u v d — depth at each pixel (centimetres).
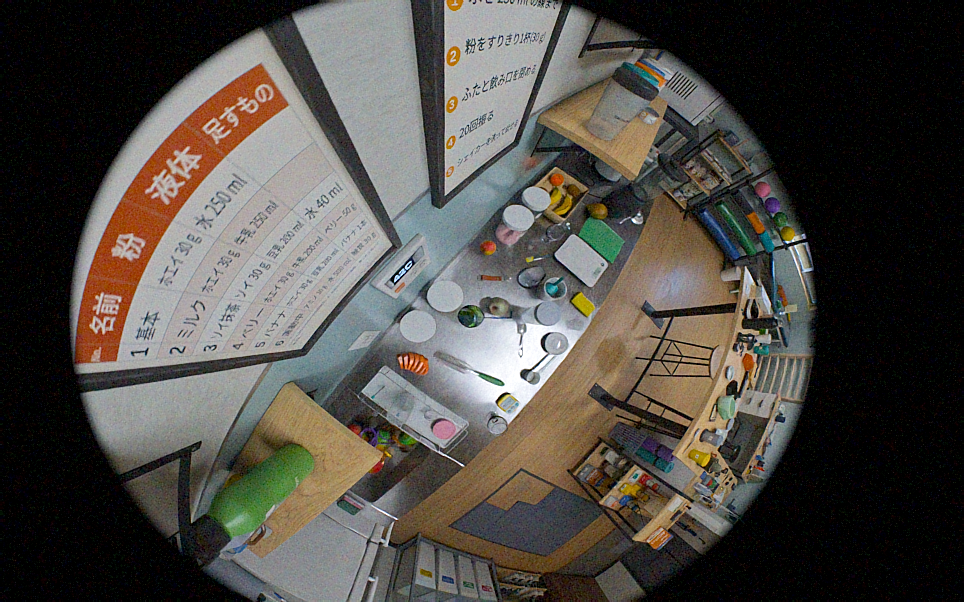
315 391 44.8
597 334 155.5
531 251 73.9
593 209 70.4
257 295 13.3
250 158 6.5
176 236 5.7
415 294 61.8
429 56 7.2
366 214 17.6
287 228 11.8
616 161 26.4
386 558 114.1
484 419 68.4
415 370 67.5
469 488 143.7
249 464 27.0
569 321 71.5
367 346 59.0
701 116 30.3
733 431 125.7
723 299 158.9
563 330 71.2
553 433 148.2
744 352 59.8
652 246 163.5
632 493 90.9
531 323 71.5
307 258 15.5
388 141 13.3
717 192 109.9
